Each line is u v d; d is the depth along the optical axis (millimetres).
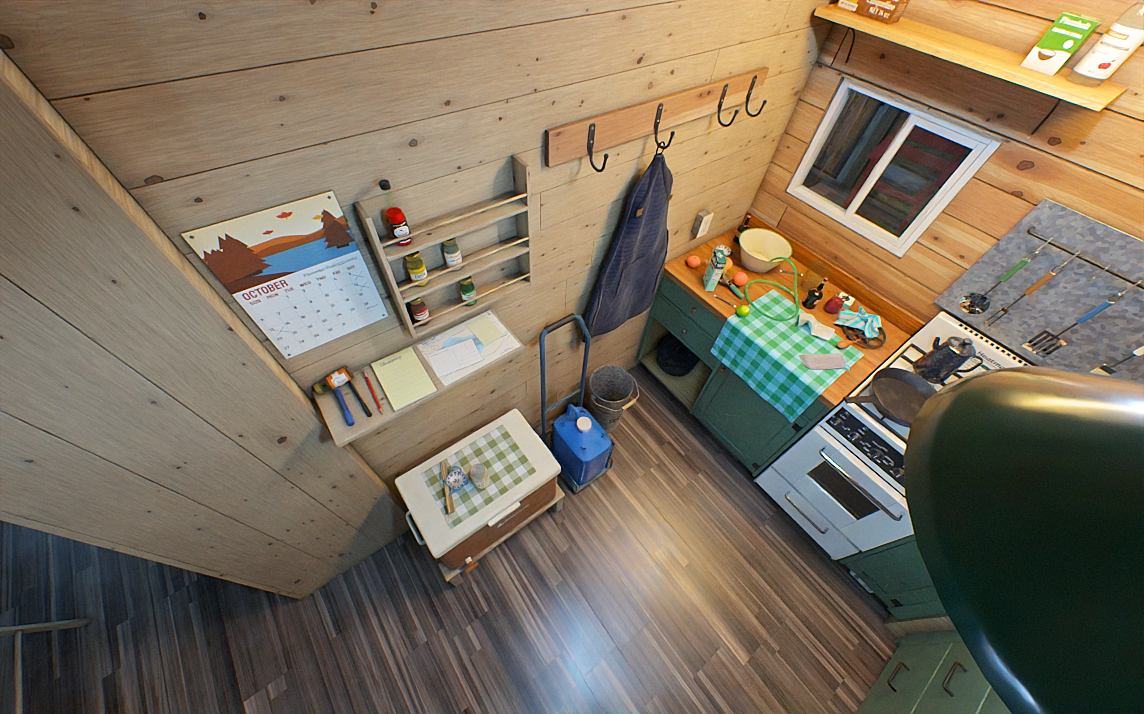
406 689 1713
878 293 1889
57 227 607
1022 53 1252
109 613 1803
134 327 753
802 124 1826
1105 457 209
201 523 1180
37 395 732
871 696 1687
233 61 673
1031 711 186
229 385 945
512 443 1757
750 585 2026
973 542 217
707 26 1220
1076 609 187
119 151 663
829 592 2029
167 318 776
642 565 2049
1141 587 179
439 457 1701
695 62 1286
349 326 1153
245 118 729
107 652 1725
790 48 1525
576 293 1749
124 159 672
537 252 1428
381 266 1056
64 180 580
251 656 1746
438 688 1722
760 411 1997
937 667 1544
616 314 1936
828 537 1995
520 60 954
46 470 826
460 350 1350
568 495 2233
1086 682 179
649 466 2360
